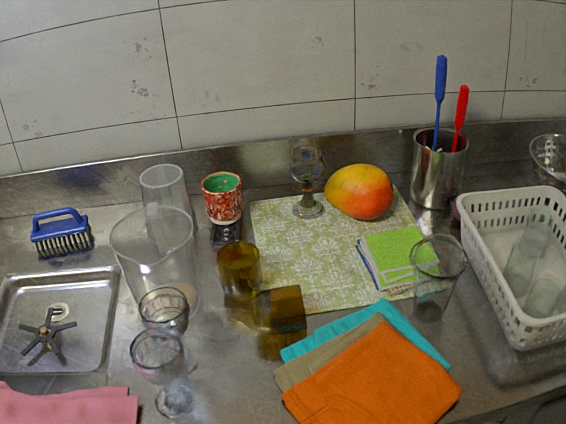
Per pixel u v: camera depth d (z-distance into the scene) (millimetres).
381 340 768
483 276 864
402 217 1070
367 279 928
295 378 759
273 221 1096
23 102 1040
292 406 717
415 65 1072
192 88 1067
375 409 678
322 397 722
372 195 1000
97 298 988
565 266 886
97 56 1002
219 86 1070
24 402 711
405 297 881
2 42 951
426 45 1045
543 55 1064
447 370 730
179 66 1035
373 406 683
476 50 1055
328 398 715
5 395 717
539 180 1039
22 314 959
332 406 704
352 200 1017
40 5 917
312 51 1040
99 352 872
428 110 1142
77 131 1099
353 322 828
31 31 948
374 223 1061
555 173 1132
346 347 778
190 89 1068
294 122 1136
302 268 969
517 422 1088
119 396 734
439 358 744
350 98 1111
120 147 1134
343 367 738
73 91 1041
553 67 1084
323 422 688
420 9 994
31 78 1010
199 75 1052
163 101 1078
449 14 1002
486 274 844
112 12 950
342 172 1046
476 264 896
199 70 1045
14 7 909
